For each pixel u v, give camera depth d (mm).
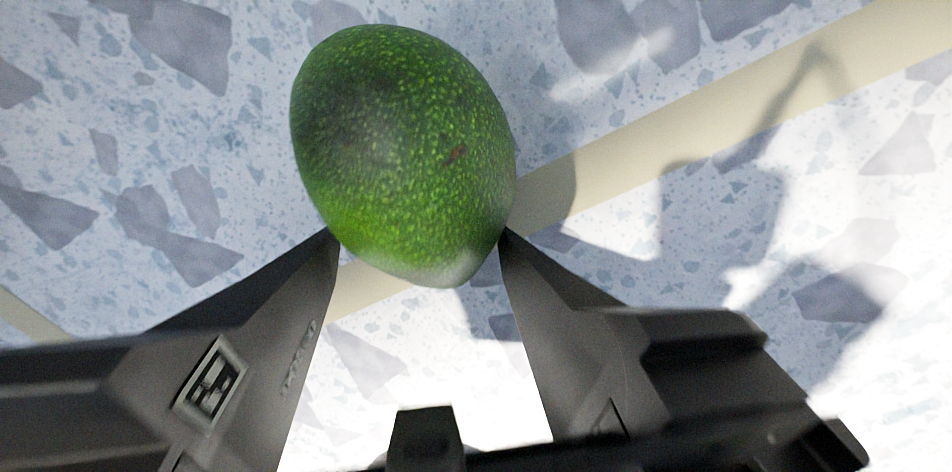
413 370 198
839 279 155
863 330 167
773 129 127
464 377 198
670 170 136
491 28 117
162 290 181
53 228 166
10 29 126
